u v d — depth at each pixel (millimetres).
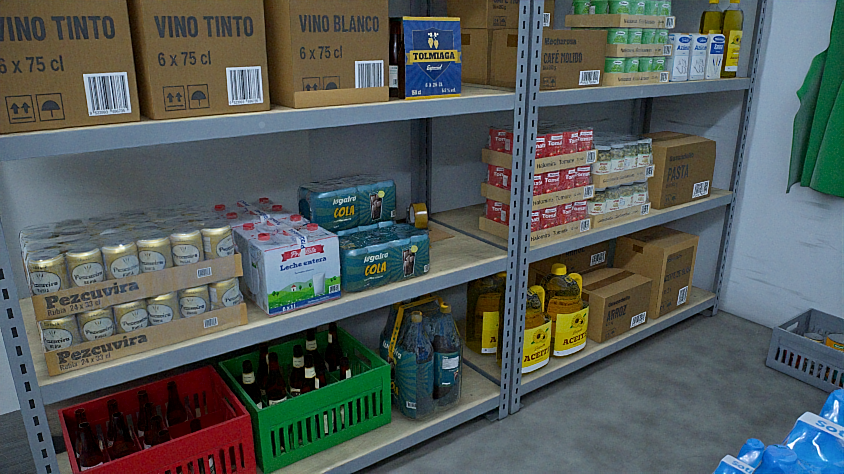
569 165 1926
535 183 1868
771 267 2586
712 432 1947
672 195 2340
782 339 2264
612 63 1958
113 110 1125
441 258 1812
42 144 1046
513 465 1803
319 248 1462
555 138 1866
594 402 2112
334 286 1516
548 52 1749
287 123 1308
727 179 2674
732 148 2629
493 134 1944
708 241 2802
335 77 1374
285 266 1419
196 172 1759
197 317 1329
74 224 1328
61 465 1629
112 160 1617
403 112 1476
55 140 1057
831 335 2303
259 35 1251
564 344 2170
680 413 2047
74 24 1049
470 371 2115
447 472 1774
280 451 1618
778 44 2394
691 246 2524
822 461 663
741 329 2628
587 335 2343
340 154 2090
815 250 2428
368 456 1704
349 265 1541
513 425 1988
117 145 1120
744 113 2493
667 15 2035
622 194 2169
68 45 1052
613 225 2126
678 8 2704
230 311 1371
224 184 1818
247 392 1702
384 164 2207
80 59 1069
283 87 1363
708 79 2271
